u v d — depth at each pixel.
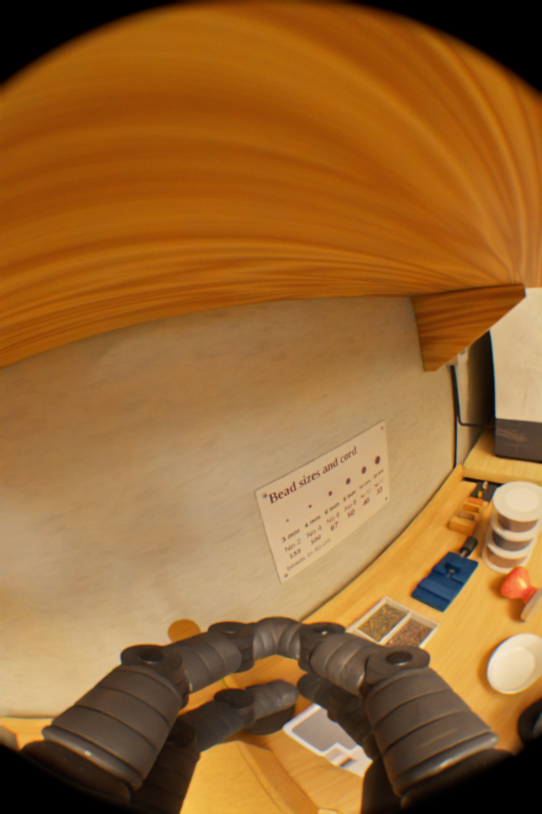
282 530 0.279
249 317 0.243
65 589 0.160
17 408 0.144
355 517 0.348
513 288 0.253
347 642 0.062
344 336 0.313
